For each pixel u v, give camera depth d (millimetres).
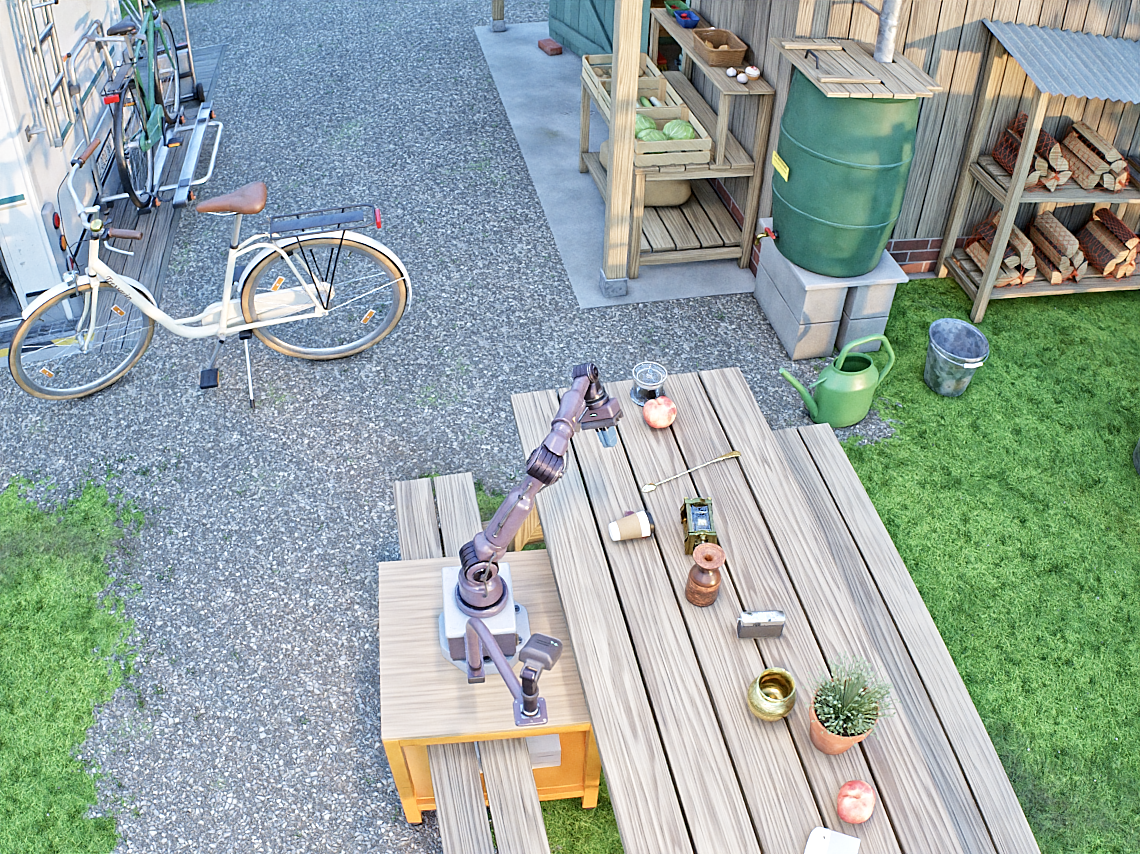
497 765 2273
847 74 3321
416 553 2751
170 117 5297
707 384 2845
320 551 3318
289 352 3975
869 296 3939
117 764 2659
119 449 3659
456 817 2166
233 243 3449
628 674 2130
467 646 2065
